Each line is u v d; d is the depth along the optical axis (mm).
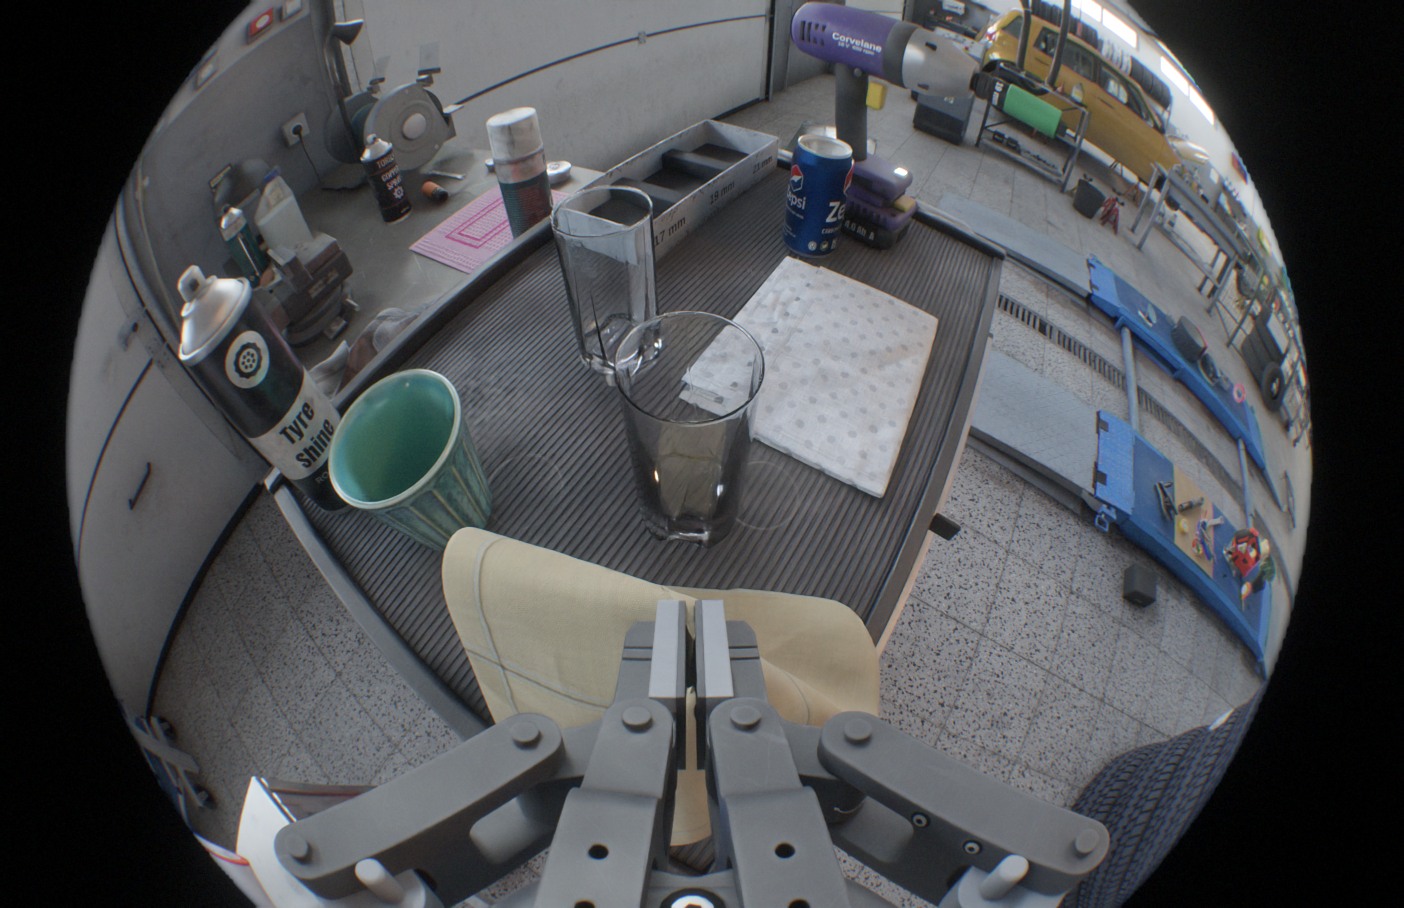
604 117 2109
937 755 61
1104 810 664
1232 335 1957
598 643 132
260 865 185
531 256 487
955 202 2412
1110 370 1775
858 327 418
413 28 1011
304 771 914
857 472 341
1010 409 1534
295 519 308
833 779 65
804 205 426
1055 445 1433
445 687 257
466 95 1412
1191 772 388
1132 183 3809
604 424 370
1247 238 2709
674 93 2414
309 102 912
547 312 437
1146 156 2669
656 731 73
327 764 947
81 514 425
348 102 791
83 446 443
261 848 204
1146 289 2249
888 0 4073
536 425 371
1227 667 889
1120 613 1165
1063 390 1571
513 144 487
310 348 616
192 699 916
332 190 966
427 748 1030
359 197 902
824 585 304
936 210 583
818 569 310
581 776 67
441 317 426
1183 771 434
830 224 439
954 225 518
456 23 1135
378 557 310
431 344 421
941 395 387
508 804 72
